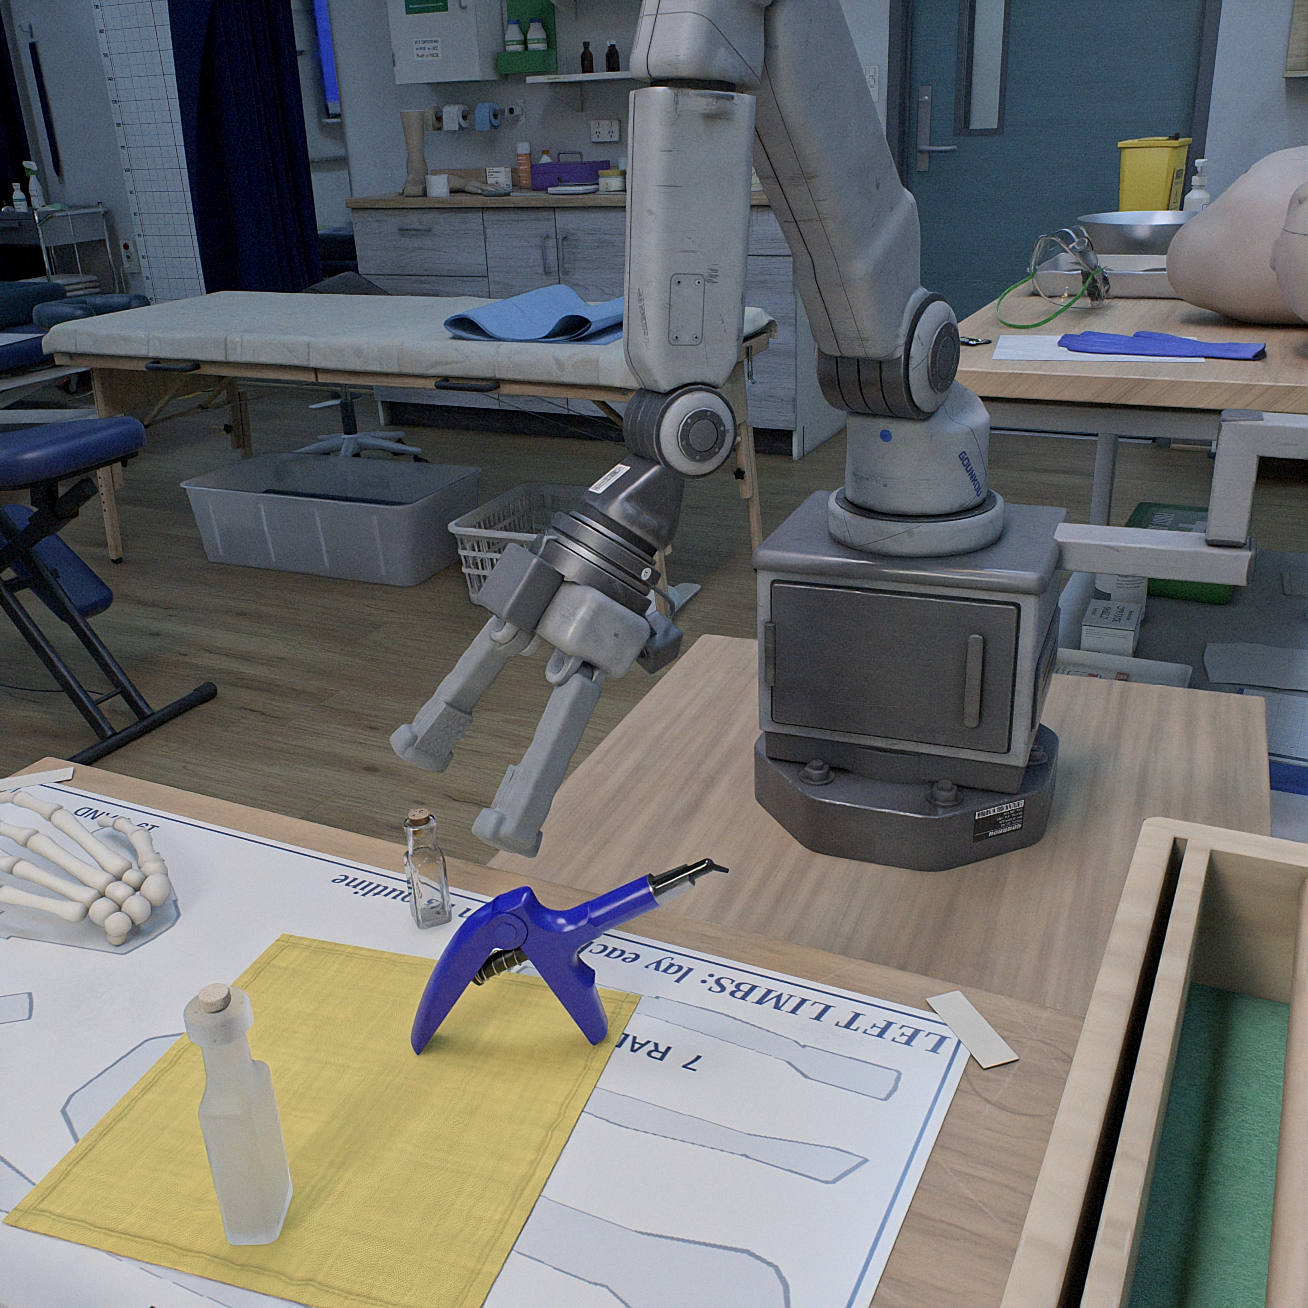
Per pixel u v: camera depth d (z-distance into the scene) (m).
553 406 4.989
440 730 0.719
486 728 2.747
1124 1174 0.252
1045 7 4.330
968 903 0.886
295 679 3.028
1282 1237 0.241
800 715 0.955
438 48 5.055
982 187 4.626
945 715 0.912
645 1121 0.559
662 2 0.610
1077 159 4.456
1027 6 4.353
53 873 0.765
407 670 3.049
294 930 0.701
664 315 0.643
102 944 0.697
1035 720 0.907
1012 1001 0.623
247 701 2.926
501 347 2.955
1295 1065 0.282
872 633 0.909
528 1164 0.537
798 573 0.917
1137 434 1.493
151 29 5.872
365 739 2.723
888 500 0.894
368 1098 0.576
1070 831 0.965
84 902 0.696
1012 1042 0.596
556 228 4.705
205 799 0.842
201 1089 0.586
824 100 0.690
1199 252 1.648
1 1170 0.548
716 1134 0.550
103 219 6.343
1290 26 3.978
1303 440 0.838
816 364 0.852
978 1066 0.583
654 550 0.679
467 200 4.797
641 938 0.681
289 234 4.840
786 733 0.971
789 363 4.497
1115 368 1.482
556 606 0.655
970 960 0.828
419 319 3.400
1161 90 4.269
